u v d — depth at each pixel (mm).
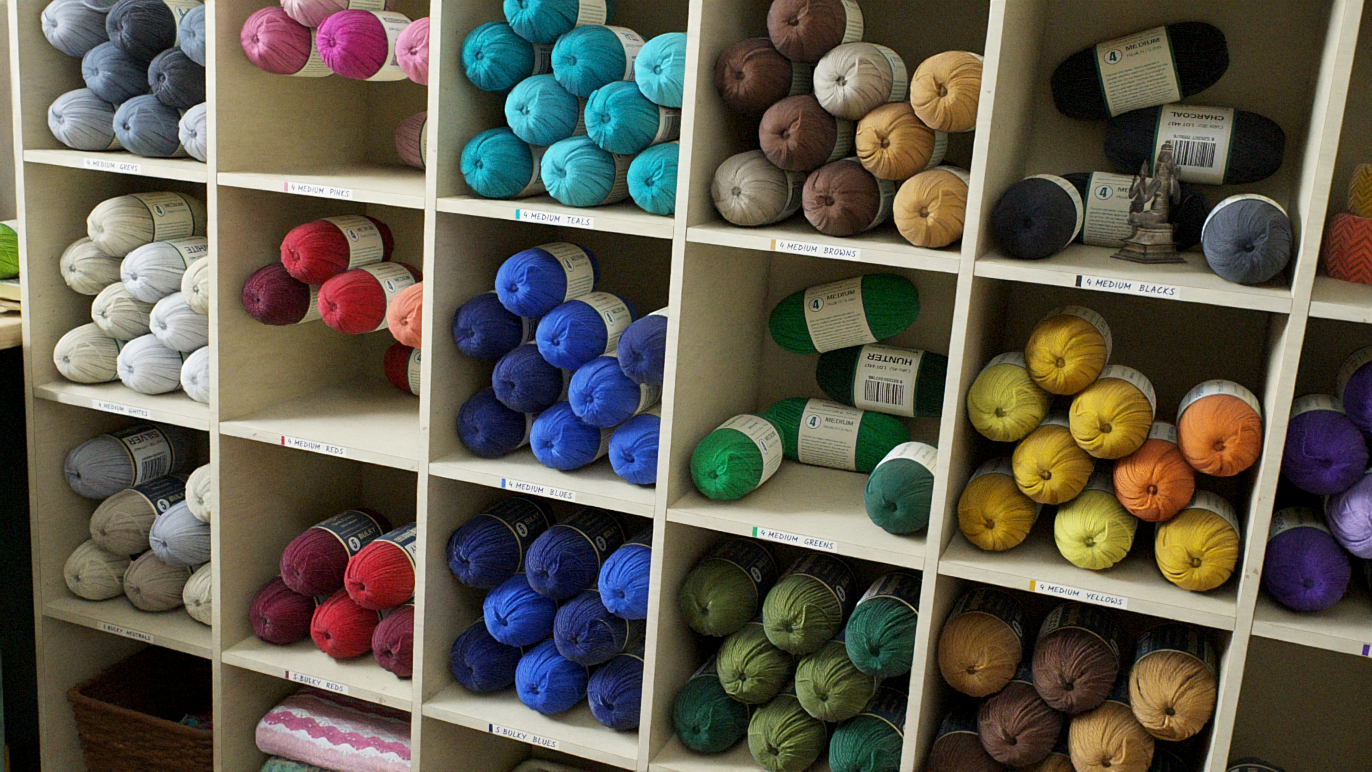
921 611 1572
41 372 2011
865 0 1807
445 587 1869
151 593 2032
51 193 1979
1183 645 1588
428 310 1731
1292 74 1643
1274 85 1652
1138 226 1569
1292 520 1507
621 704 1772
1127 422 1466
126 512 2033
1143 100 1633
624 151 1649
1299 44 1634
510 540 1840
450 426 1816
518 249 1924
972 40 1768
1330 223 1558
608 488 1725
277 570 2067
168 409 1933
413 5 2048
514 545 1841
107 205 1946
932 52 1789
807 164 1562
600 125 1620
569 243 1824
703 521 1651
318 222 1859
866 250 1514
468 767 2020
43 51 1928
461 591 1916
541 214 1649
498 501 1983
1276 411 1393
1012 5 1453
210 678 2399
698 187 1602
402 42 1707
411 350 2068
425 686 1858
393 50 1789
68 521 2105
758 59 1543
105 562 2074
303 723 2003
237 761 2043
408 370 2062
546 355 1721
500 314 1744
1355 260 1517
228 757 2021
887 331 1805
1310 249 1352
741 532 1635
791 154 1546
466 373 1835
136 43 1846
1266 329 1703
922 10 1784
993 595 1699
